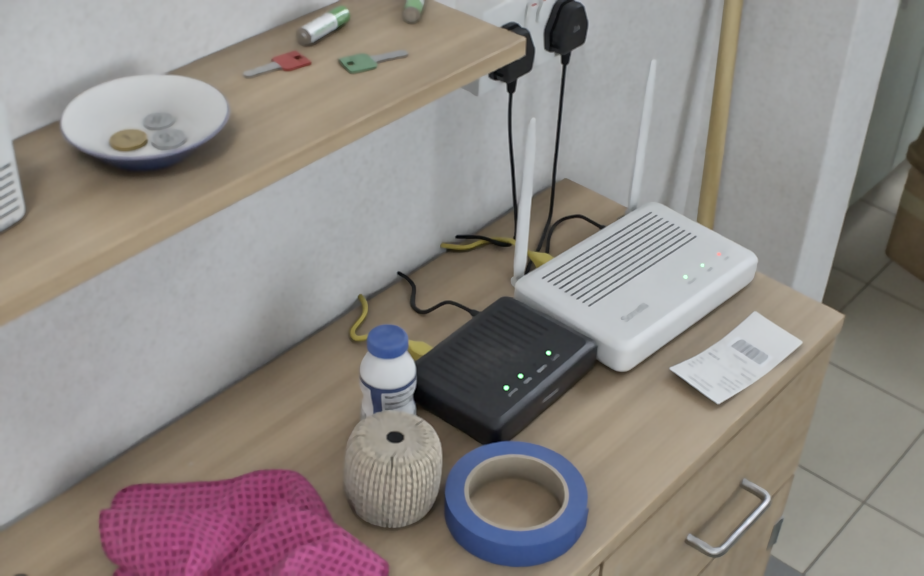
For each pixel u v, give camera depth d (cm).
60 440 96.8
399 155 114.5
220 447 103.4
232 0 90.2
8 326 87.5
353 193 111.8
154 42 86.4
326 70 89.3
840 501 216.2
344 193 110.8
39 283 68.6
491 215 131.5
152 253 95.7
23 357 90.0
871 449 226.8
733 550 128.7
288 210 105.9
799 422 125.8
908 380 242.6
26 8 76.9
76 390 95.8
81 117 79.5
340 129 82.9
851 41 140.1
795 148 152.1
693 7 145.2
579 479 98.8
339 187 109.8
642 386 111.5
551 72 127.9
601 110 139.4
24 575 91.4
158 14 85.5
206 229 99.2
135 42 85.0
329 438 104.8
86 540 94.8
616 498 100.7
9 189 71.0
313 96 86.2
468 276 123.4
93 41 82.2
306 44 92.1
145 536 90.7
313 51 91.6
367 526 97.3
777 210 158.4
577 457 104.2
